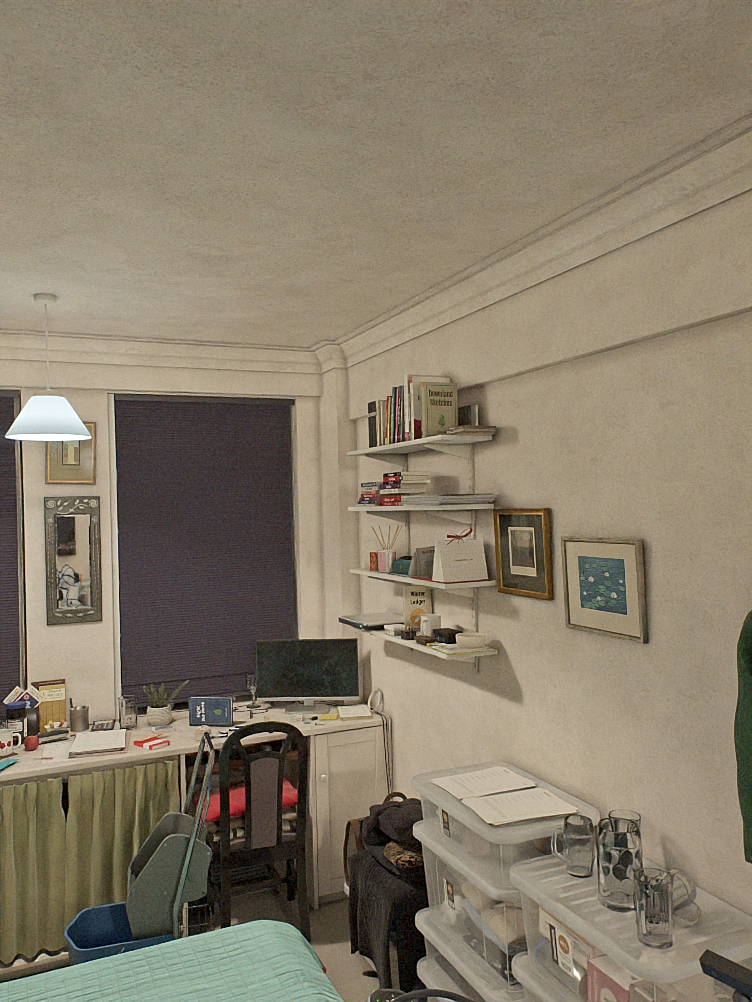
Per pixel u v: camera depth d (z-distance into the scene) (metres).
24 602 4.099
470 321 3.127
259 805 3.460
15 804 3.306
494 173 2.099
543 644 2.817
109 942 3.048
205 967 2.319
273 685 4.154
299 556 4.451
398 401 3.315
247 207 2.291
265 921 2.578
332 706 4.218
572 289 2.560
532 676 2.881
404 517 3.743
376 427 3.516
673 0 1.402
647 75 1.642
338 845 3.861
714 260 2.049
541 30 1.475
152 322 3.659
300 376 4.394
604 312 2.426
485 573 3.094
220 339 4.057
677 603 2.246
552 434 2.743
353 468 4.284
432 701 3.579
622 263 2.352
